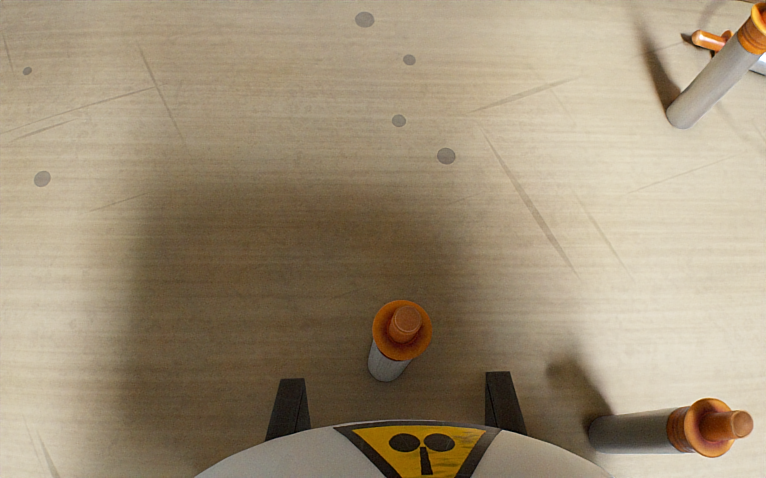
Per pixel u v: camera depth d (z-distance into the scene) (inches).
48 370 6.30
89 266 6.71
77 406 6.20
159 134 7.32
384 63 7.86
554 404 6.52
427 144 7.50
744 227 7.38
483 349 6.67
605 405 6.54
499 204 7.28
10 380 6.23
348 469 2.68
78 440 6.08
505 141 7.58
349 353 6.57
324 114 7.55
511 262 7.04
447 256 7.01
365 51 7.90
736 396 6.65
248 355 6.49
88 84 7.49
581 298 6.94
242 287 6.74
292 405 3.97
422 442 2.82
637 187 7.47
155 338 6.49
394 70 7.83
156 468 6.05
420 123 7.59
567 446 6.38
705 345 6.84
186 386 6.35
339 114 7.57
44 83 7.47
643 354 6.76
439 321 6.75
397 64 7.87
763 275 7.18
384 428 2.94
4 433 6.03
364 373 6.50
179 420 6.23
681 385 6.67
